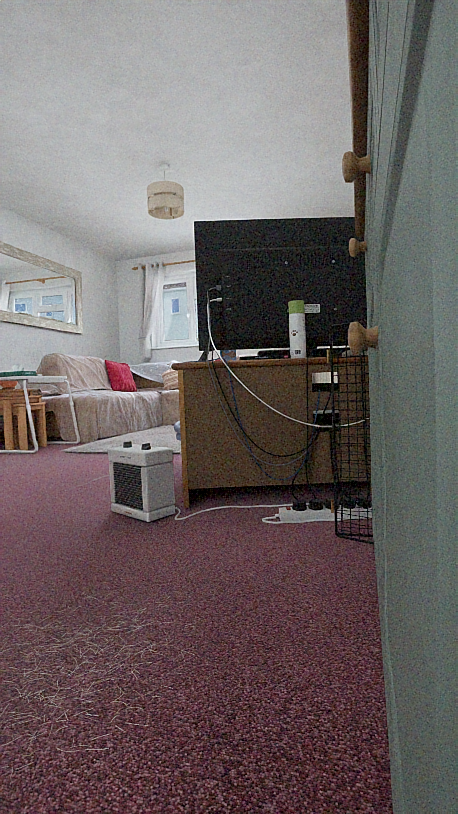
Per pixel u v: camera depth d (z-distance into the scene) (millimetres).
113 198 4007
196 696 605
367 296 962
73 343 5057
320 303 1761
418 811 188
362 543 1167
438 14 122
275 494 1732
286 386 1576
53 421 3775
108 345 5773
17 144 3024
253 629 773
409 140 227
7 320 4033
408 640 239
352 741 513
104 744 522
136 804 440
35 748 516
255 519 1419
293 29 2113
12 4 1876
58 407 3718
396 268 264
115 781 468
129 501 1478
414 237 178
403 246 221
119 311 6024
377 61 339
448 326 130
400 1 171
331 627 768
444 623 139
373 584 926
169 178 3669
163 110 2737
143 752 509
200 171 3570
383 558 505
